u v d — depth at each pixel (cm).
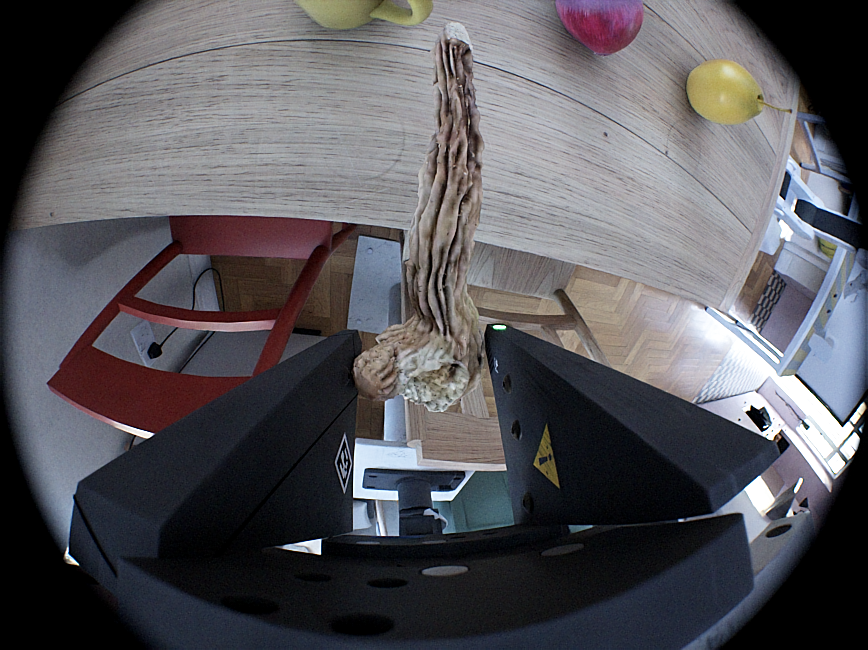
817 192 87.2
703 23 10.6
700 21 10.5
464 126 7.3
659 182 22.8
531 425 6.4
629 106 18.3
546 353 6.6
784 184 47.2
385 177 21.2
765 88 13.1
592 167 21.9
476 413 34.6
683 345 157.2
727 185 22.7
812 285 92.6
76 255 28.5
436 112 7.5
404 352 9.4
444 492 52.0
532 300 119.4
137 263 50.9
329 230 50.6
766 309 159.4
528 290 63.2
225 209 20.1
